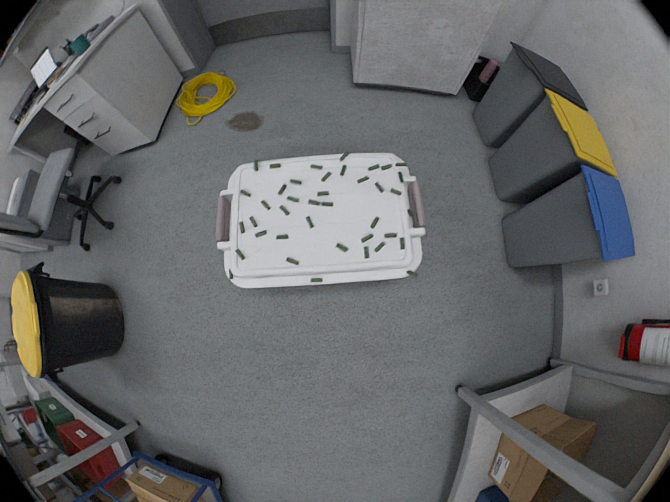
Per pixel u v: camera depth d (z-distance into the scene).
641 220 0.341
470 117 1.026
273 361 0.822
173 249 0.889
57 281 0.484
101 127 0.663
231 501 0.662
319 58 1.088
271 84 1.045
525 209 0.741
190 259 0.883
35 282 0.338
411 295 0.870
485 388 0.800
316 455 0.748
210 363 0.812
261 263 0.545
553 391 0.602
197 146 0.977
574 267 0.744
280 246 0.553
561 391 0.599
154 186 0.942
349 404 0.796
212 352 0.821
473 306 0.863
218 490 0.618
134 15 0.398
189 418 0.758
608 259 0.361
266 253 0.550
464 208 0.932
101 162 0.983
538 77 0.473
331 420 0.782
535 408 0.584
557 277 0.858
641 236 0.347
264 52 1.108
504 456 0.504
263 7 0.883
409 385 0.810
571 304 0.745
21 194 0.407
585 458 0.315
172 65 0.892
